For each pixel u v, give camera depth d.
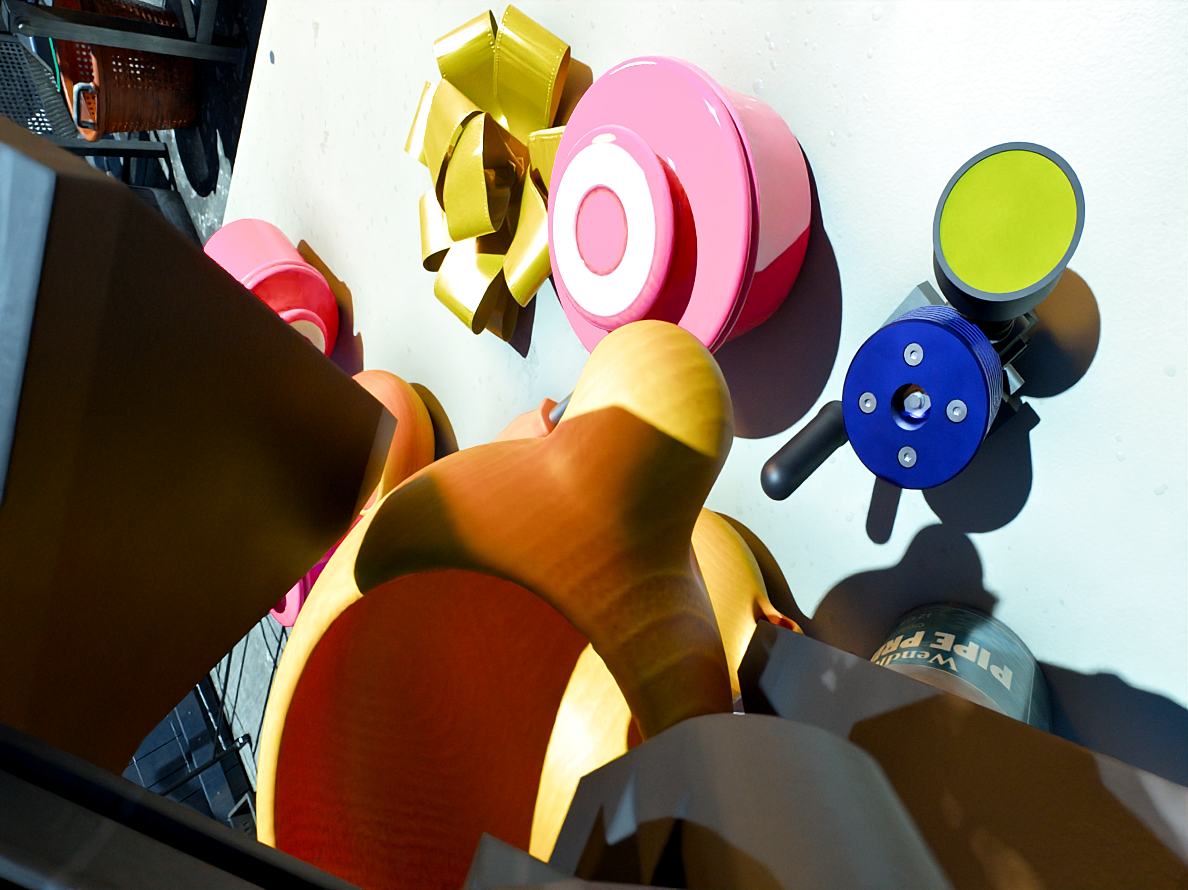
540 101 0.360
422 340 0.511
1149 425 0.234
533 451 0.114
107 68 2.277
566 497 0.105
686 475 0.104
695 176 0.233
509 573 0.097
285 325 0.067
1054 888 0.063
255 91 0.603
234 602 0.077
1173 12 0.210
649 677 0.096
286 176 0.597
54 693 0.053
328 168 0.549
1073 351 0.244
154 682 0.066
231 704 3.902
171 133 2.805
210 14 2.098
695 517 0.108
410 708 0.154
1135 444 0.238
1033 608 0.270
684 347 0.108
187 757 3.817
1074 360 0.245
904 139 0.267
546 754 0.160
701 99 0.229
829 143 0.286
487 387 0.471
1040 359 0.252
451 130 0.367
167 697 0.070
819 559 0.328
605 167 0.234
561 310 0.409
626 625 0.098
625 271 0.237
